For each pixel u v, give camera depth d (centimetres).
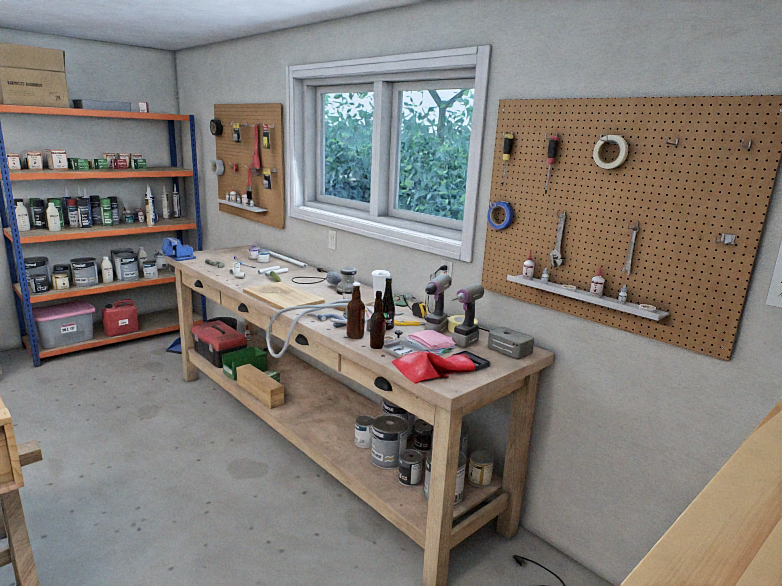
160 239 468.3
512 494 233.1
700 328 174.3
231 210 406.4
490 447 254.7
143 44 409.5
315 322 239.4
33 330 377.6
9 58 334.4
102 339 412.8
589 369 209.1
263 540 232.7
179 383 369.7
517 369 200.3
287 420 282.5
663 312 180.5
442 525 198.0
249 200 383.0
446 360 192.7
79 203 390.0
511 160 216.3
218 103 397.7
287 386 319.6
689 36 164.6
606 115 185.1
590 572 223.4
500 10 211.1
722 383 174.4
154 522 240.3
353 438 268.7
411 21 245.9
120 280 417.7
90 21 323.0
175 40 382.5
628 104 179.0
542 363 212.3
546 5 196.8
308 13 273.2
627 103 179.2
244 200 377.1
